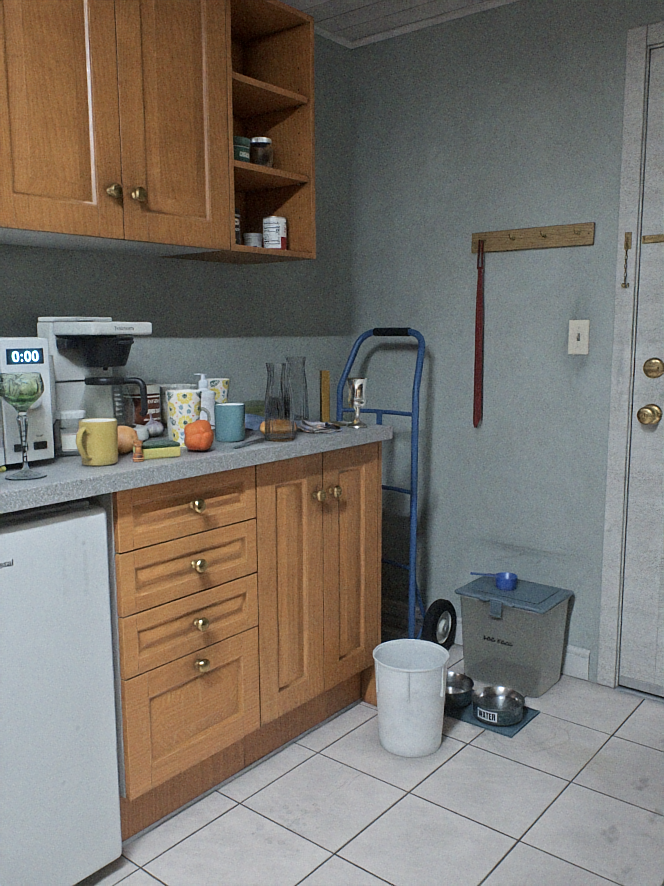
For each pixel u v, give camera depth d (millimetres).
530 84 2592
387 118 2954
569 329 2598
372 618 2444
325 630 2263
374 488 2391
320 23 2819
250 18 2344
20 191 1715
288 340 2891
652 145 2377
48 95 1739
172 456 1797
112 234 1896
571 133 2525
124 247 2105
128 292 2329
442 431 2959
